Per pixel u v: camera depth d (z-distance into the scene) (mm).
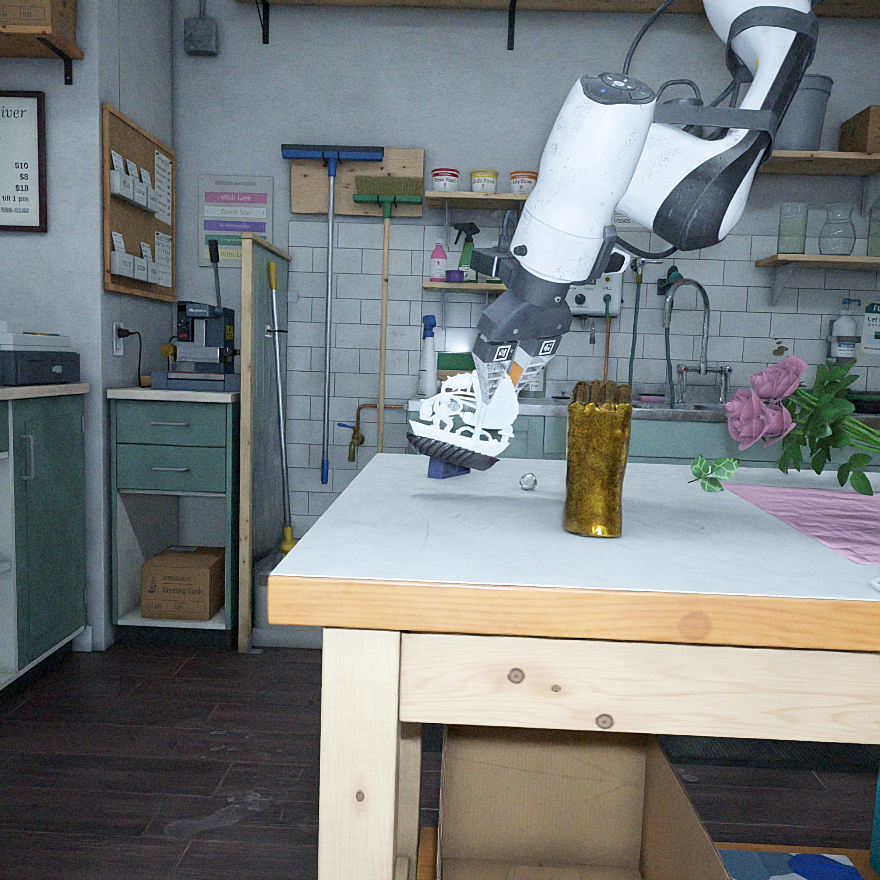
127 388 2741
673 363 3201
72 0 2457
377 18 3101
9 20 2333
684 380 3080
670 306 2933
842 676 615
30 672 2441
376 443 3275
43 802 1811
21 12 2330
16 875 1559
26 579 2303
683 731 624
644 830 1221
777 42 760
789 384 1079
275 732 2189
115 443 2676
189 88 3151
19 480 2246
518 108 3121
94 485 2661
